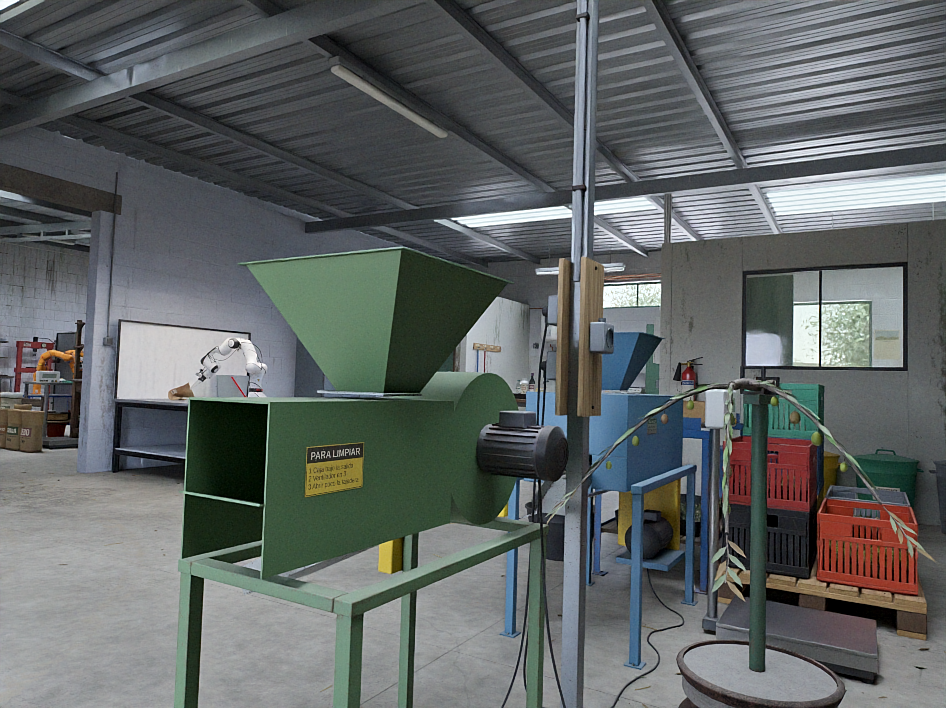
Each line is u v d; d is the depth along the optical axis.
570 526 1.854
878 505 3.151
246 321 7.818
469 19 3.816
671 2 3.601
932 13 3.593
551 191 7.010
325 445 1.169
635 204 7.560
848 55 4.070
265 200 8.016
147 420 6.747
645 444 2.506
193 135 5.902
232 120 5.510
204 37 4.159
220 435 1.218
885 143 5.451
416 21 3.878
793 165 5.679
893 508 3.119
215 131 5.509
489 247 10.322
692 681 1.770
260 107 5.254
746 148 5.710
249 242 7.853
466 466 1.583
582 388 1.807
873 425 5.178
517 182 6.901
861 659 2.168
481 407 1.644
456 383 1.612
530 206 6.956
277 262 1.351
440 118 5.194
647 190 6.322
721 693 1.689
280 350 8.270
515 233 9.241
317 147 6.080
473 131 5.542
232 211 7.642
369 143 5.923
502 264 11.376
